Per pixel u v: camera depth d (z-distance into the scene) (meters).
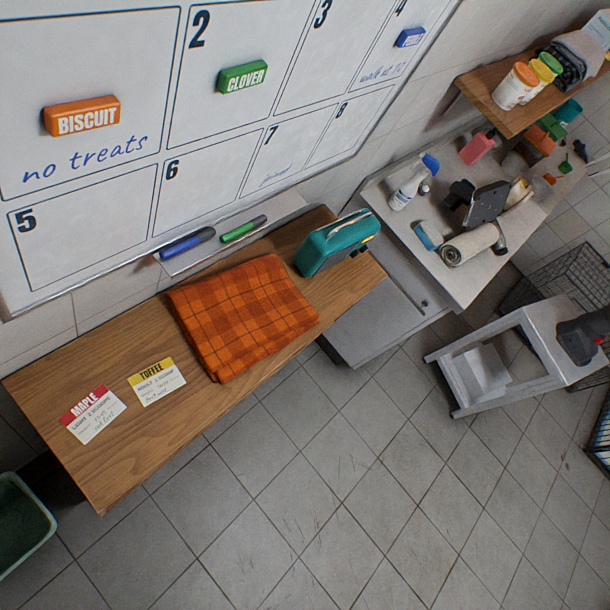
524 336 2.957
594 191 2.705
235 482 1.782
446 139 1.858
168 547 1.586
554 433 2.668
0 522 1.422
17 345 0.751
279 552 1.730
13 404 0.967
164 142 0.549
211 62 0.489
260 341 1.041
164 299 1.015
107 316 0.924
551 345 1.862
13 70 0.342
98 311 0.870
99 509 0.780
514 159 2.093
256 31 0.498
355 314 1.919
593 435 2.760
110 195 0.562
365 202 1.546
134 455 0.842
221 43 0.475
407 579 1.890
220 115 0.584
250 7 0.461
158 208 0.674
